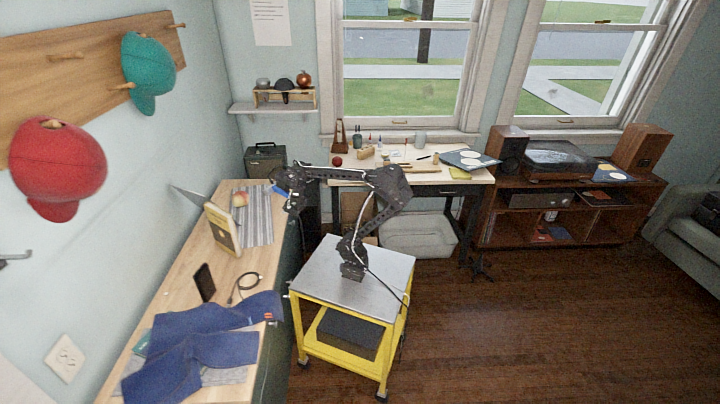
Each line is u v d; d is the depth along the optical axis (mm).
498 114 2239
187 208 1440
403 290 1307
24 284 692
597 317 1969
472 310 1996
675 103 2283
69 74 797
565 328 1901
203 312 1022
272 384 1171
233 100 2094
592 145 2440
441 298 2068
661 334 1879
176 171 1348
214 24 1800
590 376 1669
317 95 2106
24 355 689
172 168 1316
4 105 640
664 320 1959
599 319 1957
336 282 1336
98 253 905
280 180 1278
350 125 2303
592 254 2433
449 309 1999
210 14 1745
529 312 1990
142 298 1102
